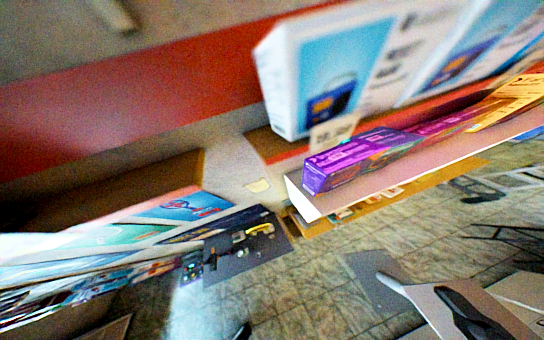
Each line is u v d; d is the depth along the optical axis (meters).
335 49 0.100
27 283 0.570
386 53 0.117
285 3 0.141
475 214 1.360
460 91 0.189
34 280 0.569
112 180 0.232
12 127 0.147
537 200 1.330
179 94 0.176
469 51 0.142
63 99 0.142
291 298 1.189
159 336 1.196
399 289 0.903
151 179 0.197
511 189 1.280
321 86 0.124
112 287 0.820
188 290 1.429
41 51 0.114
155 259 1.091
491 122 0.415
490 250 1.132
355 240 1.430
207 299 1.327
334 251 1.395
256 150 0.190
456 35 0.120
